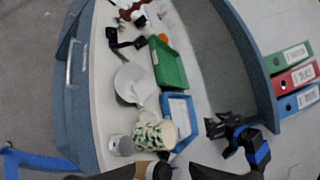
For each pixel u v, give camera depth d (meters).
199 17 0.804
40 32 0.839
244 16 0.580
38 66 0.801
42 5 0.845
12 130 0.486
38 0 0.791
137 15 0.571
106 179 0.062
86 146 0.294
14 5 0.531
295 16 0.286
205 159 0.679
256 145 0.184
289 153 0.305
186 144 0.512
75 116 0.355
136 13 0.570
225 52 0.679
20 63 0.650
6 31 0.506
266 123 0.370
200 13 0.799
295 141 0.294
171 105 0.551
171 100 0.566
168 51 0.729
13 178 0.264
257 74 0.399
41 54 0.838
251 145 0.191
